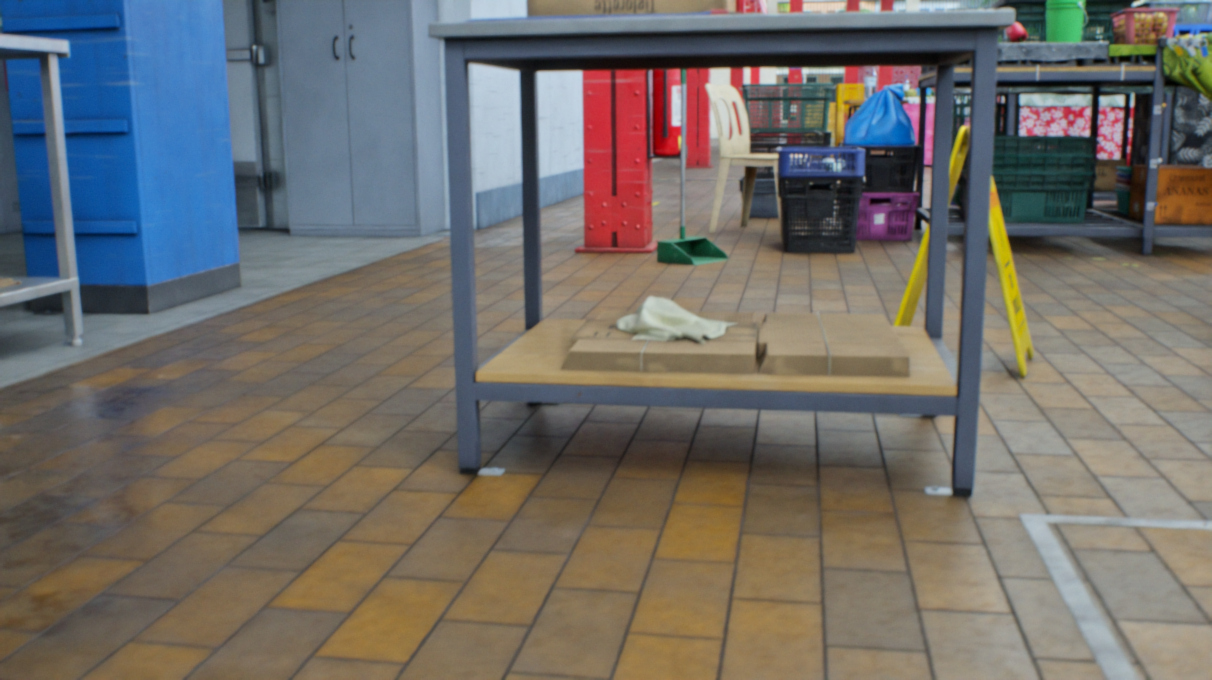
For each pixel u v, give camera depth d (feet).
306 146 20.836
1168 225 17.518
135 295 12.605
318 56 20.460
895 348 6.635
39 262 12.737
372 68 20.331
